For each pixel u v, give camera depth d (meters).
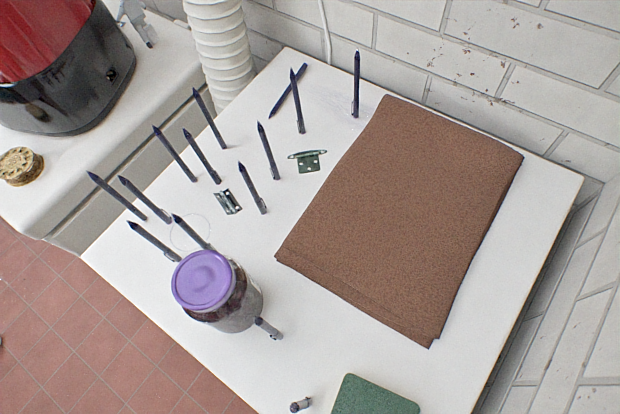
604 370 0.306
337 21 0.639
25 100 0.591
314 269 0.514
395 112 0.604
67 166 0.658
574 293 0.448
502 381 0.503
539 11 0.438
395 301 0.479
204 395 1.258
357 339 0.485
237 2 0.611
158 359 1.323
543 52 0.472
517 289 0.494
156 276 0.550
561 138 0.556
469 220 0.522
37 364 1.355
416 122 0.593
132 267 0.560
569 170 0.565
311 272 0.513
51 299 1.462
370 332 0.488
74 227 0.696
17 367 1.357
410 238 0.518
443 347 0.471
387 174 0.567
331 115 0.653
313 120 0.652
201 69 0.759
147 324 1.383
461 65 0.560
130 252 0.571
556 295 0.498
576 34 0.434
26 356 1.372
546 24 0.445
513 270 0.506
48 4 0.549
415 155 0.578
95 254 0.576
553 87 0.501
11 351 1.385
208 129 0.665
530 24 0.455
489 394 0.521
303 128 0.626
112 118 0.699
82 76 0.621
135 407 1.261
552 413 0.343
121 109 0.707
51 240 0.675
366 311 0.489
